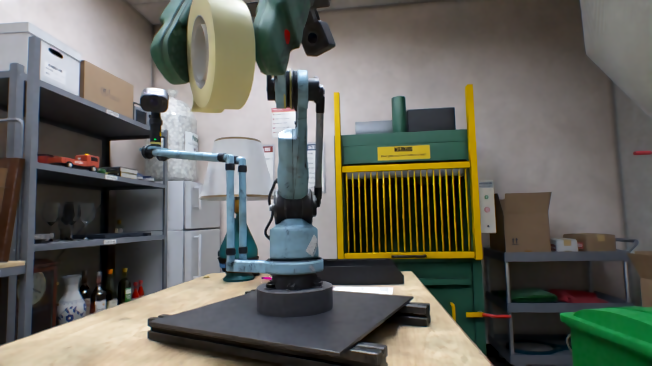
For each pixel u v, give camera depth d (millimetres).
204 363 598
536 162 3033
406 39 3226
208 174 1411
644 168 2696
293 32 204
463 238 2526
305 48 329
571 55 3063
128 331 788
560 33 3086
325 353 510
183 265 2718
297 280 726
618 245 2920
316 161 776
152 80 3462
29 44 1487
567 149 3014
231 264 861
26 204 1438
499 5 3158
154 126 989
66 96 1827
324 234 3183
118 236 2224
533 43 3104
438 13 3211
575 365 1277
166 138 2732
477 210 2303
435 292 2353
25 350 682
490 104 3107
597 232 2944
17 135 1558
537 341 2803
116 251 2771
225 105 188
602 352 1158
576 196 2980
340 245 2381
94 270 2652
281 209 741
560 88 3054
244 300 847
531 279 2973
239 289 1249
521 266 2988
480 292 2318
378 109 3209
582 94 3032
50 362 618
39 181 2216
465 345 652
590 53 2118
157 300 1101
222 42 164
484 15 3166
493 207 2346
